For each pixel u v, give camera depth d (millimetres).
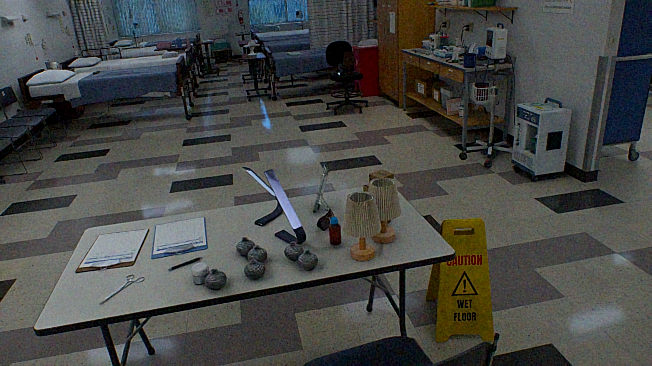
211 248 1951
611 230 3310
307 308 2727
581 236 3263
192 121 7016
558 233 3322
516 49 4809
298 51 8537
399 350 1746
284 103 7728
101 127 7053
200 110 7661
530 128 4144
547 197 3868
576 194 3884
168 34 13319
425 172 4547
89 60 8368
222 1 12922
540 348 2311
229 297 1637
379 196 1810
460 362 1260
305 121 6588
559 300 2641
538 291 2729
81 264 1887
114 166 5322
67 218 4096
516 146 4321
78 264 1897
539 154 4040
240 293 1646
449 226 2312
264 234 2034
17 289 3099
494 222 3534
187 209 4110
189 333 2588
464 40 5855
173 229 2124
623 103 4198
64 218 4100
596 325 2432
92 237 2111
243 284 1694
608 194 3844
